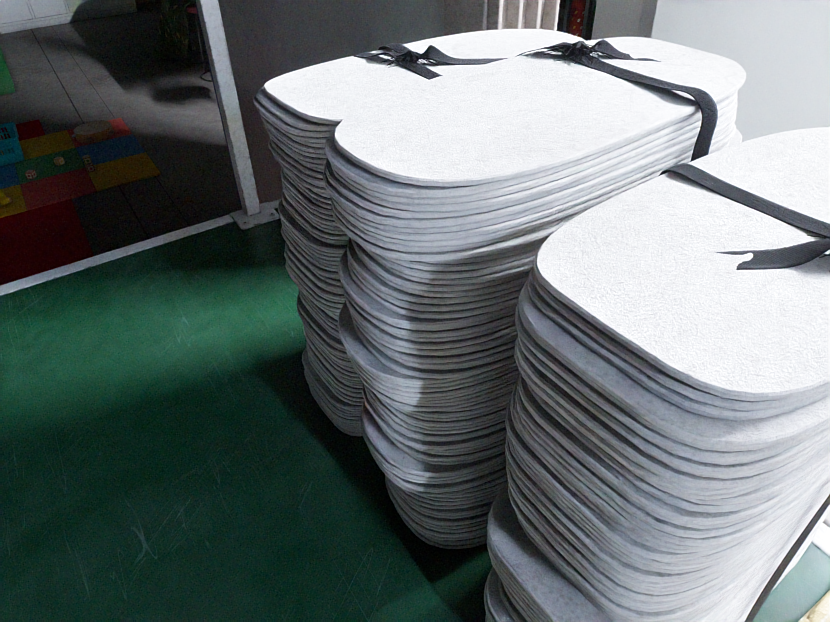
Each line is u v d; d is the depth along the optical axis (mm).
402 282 354
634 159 359
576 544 320
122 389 714
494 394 418
